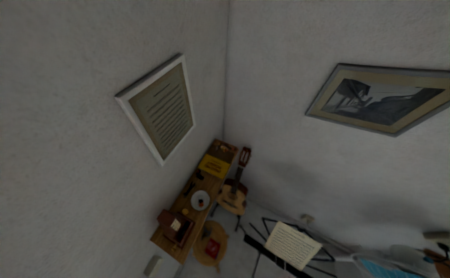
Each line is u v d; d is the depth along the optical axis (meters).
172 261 1.279
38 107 0.258
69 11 0.254
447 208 0.884
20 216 0.296
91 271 0.497
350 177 1.001
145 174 0.541
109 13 0.295
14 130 0.248
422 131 0.682
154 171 0.582
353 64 0.609
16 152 0.258
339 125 0.794
